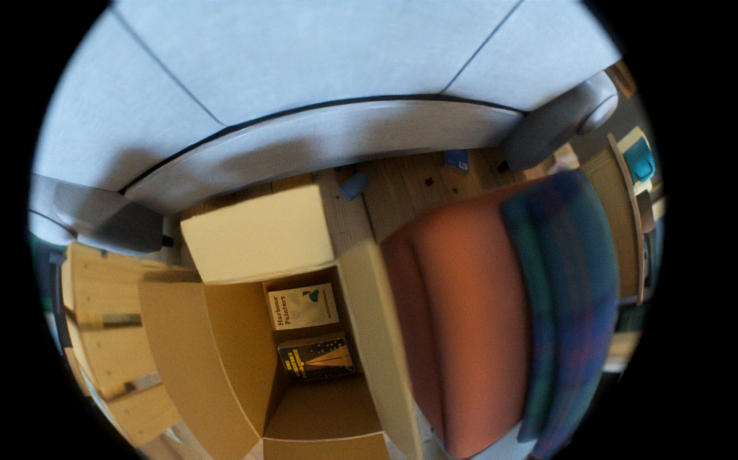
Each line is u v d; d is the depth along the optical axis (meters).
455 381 0.111
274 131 0.319
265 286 0.487
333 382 0.380
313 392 0.335
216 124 0.243
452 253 0.139
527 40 0.092
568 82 0.125
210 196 0.453
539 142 0.355
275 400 0.274
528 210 0.106
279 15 0.098
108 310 0.061
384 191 0.589
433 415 0.151
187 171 0.321
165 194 0.352
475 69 0.205
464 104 0.347
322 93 0.253
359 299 0.193
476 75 0.221
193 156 0.291
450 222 0.146
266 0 0.075
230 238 0.233
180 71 0.107
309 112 0.314
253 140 0.322
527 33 0.078
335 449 0.137
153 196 0.332
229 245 0.235
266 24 0.104
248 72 0.163
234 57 0.131
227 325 0.263
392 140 0.441
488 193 0.170
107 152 0.112
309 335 0.449
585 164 0.159
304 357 0.368
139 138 0.152
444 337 0.133
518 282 0.127
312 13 0.106
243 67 0.151
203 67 0.122
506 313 0.118
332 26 0.129
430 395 0.168
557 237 0.076
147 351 0.093
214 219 0.224
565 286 0.062
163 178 0.298
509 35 0.102
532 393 0.057
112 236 0.207
